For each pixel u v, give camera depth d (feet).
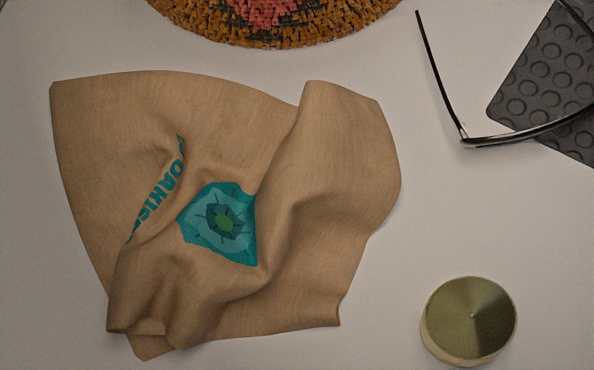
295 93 3.472
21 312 3.221
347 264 3.290
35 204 3.331
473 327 2.941
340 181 3.151
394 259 3.303
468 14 3.578
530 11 3.587
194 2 3.228
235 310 3.230
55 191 3.346
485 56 3.531
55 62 3.487
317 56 3.516
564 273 3.301
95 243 3.284
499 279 3.290
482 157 3.417
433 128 3.445
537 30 3.551
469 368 3.200
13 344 3.189
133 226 3.249
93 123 3.349
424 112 3.462
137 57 3.500
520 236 3.336
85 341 3.197
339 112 3.207
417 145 3.425
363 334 3.225
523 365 3.207
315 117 3.159
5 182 3.351
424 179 3.389
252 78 3.486
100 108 3.369
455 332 2.949
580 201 3.377
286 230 3.106
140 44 3.515
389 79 3.496
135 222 3.245
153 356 3.182
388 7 3.514
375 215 3.273
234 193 3.315
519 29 3.565
